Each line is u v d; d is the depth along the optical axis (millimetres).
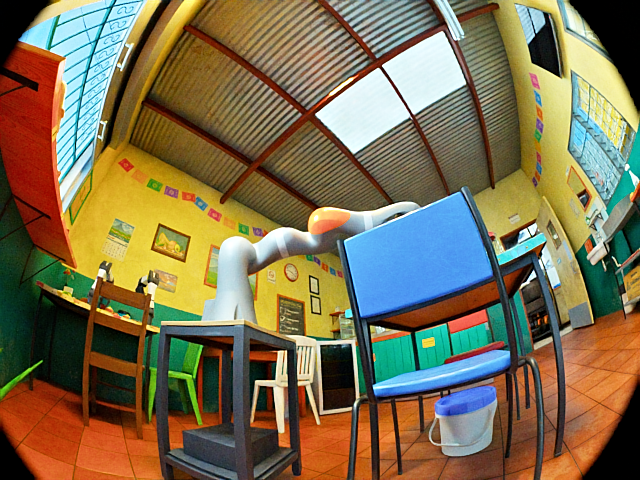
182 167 2710
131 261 1865
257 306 2963
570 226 1665
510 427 357
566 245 1600
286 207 3658
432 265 413
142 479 318
